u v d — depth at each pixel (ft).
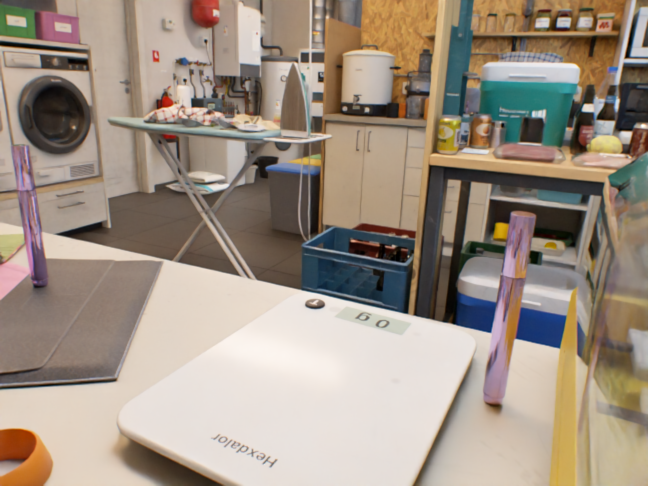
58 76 10.192
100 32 13.759
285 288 1.660
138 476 0.849
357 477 0.789
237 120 6.807
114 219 12.808
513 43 10.764
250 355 1.131
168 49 15.739
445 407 0.975
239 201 15.326
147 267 1.723
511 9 10.743
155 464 0.877
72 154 10.895
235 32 17.171
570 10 9.978
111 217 12.981
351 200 11.478
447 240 10.754
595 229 9.457
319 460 0.822
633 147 4.900
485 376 1.077
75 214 11.155
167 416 0.914
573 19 10.312
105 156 14.593
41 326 1.280
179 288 1.625
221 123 6.503
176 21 15.858
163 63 15.641
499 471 0.894
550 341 5.004
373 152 10.942
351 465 0.814
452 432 0.991
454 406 1.073
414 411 0.957
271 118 19.782
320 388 1.018
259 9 19.898
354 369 1.092
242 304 1.526
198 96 17.401
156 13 15.049
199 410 0.934
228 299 1.557
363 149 11.023
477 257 5.835
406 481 0.785
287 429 0.892
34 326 1.279
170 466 0.874
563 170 4.345
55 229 10.754
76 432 0.947
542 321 4.978
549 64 5.350
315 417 0.928
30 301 1.418
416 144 10.489
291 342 1.195
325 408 0.955
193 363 1.089
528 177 4.537
